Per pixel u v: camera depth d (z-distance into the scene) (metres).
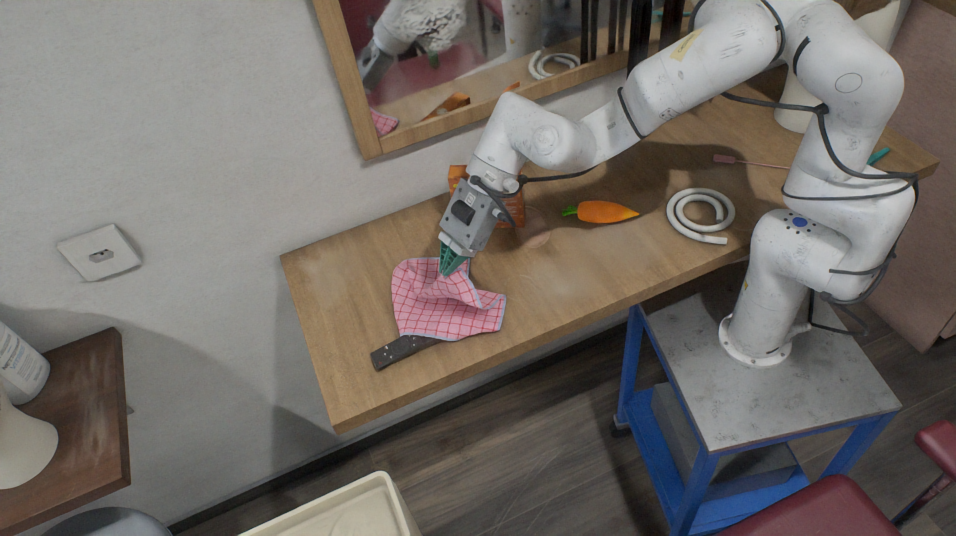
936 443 1.021
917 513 1.144
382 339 1.083
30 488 0.998
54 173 0.959
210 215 1.116
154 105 0.949
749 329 1.112
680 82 0.796
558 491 1.708
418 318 1.081
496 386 1.909
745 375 1.150
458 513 1.699
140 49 0.890
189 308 1.238
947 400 1.761
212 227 1.134
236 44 0.937
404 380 1.026
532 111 0.889
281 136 1.067
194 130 1.000
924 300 1.775
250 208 1.139
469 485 1.744
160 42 0.895
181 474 1.587
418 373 1.032
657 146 1.325
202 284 1.211
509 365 1.877
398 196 1.260
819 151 0.855
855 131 0.813
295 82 1.013
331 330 1.107
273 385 1.499
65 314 1.134
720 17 0.784
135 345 1.247
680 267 1.115
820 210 0.887
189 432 1.490
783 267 0.969
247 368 1.422
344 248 1.231
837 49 0.745
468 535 1.660
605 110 0.942
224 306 1.271
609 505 1.671
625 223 1.195
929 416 1.737
